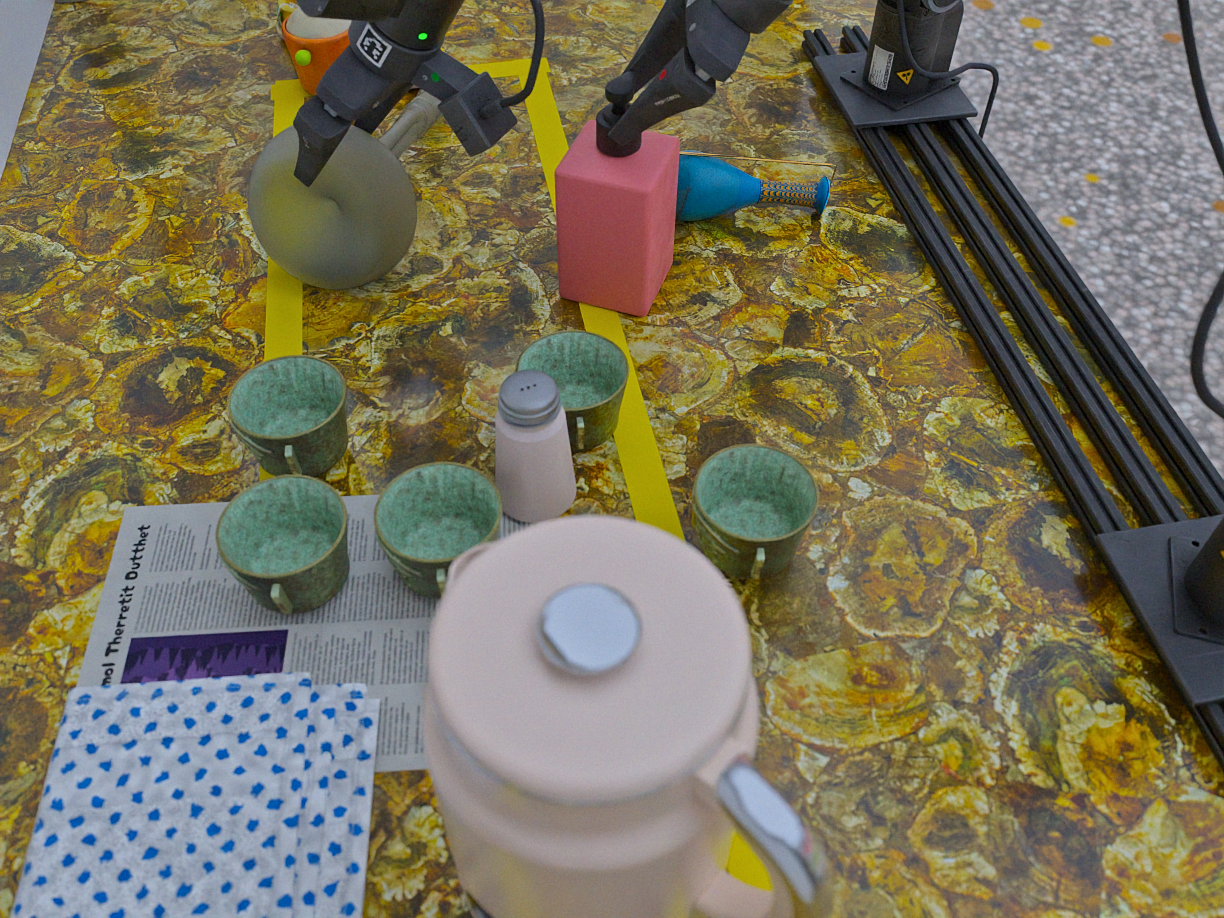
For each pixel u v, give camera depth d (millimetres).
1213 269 2080
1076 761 651
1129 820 627
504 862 439
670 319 901
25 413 826
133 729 640
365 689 672
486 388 848
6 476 786
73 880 583
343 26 1067
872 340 887
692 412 833
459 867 515
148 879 584
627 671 422
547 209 996
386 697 674
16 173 1026
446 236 969
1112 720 669
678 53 741
